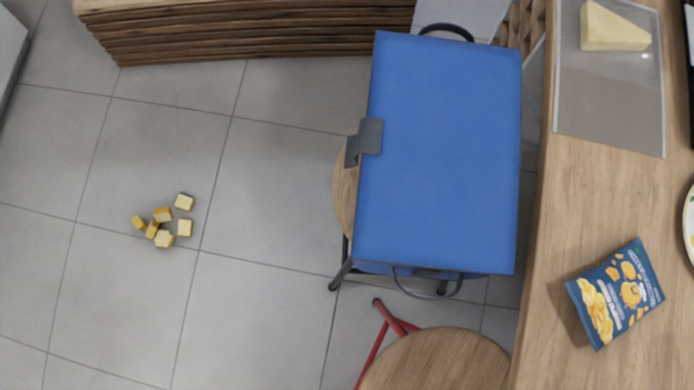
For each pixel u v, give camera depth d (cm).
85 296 158.5
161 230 158.7
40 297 158.1
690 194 70.7
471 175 73.8
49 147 169.9
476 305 158.9
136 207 165.3
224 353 155.2
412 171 73.7
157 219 161.7
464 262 71.3
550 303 69.1
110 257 161.5
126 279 160.0
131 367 153.7
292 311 158.3
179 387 152.6
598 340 64.9
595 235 71.2
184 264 161.3
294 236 163.5
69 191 166.4
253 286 160.0
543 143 75.9
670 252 70.6
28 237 162.6
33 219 164.1
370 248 71.6
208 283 160.0
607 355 67.3
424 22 180.8
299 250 162.6
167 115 172.5
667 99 76.3
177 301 158.7
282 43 168.7
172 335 156.2
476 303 159.2
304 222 164.5
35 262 160.7
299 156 169.4
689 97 75.4
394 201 72.8
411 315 158.2
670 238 71.1
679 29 79.5
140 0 138.0
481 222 72.3
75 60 177.6
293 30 159.0
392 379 92.3
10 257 160.9
